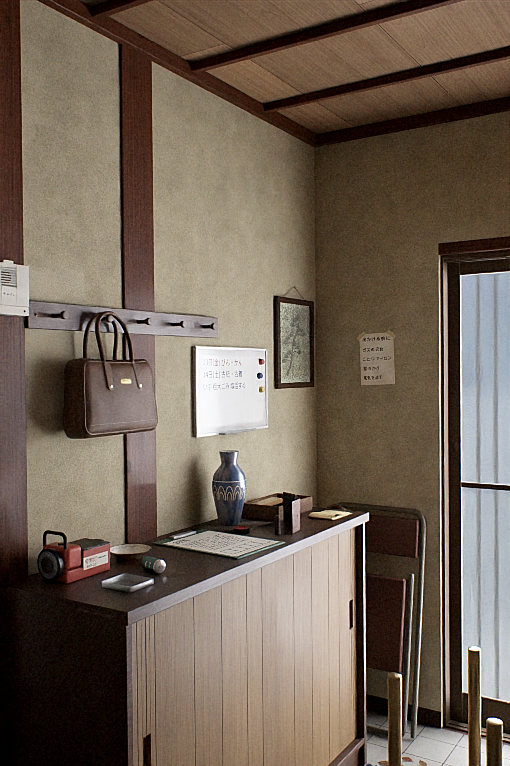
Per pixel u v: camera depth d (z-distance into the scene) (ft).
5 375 5.925
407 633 9.414
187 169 7.972
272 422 9.472
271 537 7.447
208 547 6.992
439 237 9.507
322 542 7.967
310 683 7.738
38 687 5.717
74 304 6.523
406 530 9.664
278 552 6.936
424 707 9.729
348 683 8.519
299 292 10.071
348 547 8.517
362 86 8.414
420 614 9.457
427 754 8.972
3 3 5.907
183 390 7.915
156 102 7.537
